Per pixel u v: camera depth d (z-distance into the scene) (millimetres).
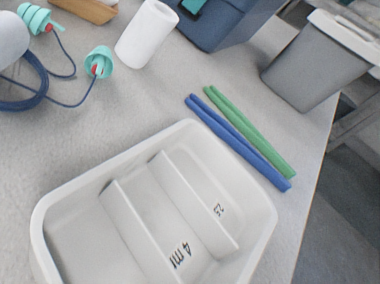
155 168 237
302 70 475
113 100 295
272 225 217
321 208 1675
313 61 464
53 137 227
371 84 2424
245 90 458
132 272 174
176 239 204
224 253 200
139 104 309
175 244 201
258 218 233
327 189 1857
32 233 142
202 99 376
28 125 225
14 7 344
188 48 486
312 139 431
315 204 1679
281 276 223
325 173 2000
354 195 1948
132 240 181
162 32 332
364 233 1675
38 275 146
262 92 483
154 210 214
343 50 439
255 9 475
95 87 298
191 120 275
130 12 493
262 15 550
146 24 333
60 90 271
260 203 240
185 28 509
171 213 218
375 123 2417
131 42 347
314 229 1510
